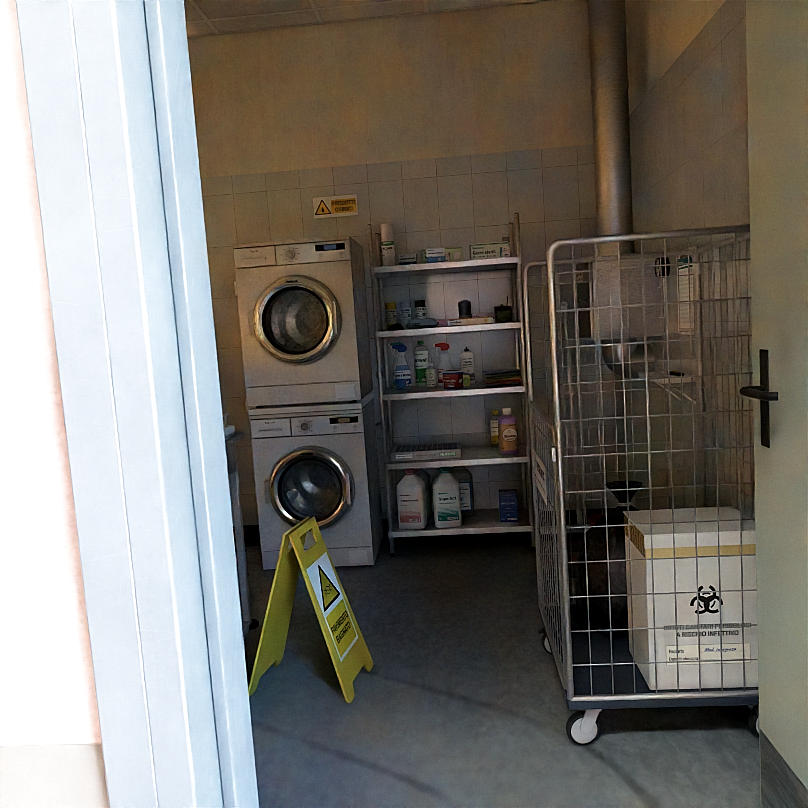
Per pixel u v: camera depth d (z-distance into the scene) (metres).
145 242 0.612
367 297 4.336
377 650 2.890
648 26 3.181
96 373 0.612
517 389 3.909
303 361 3.734
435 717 2.367
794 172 1.455
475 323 3.979
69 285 0.606
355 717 2.401
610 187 3.294
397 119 4.216
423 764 2.118
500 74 4.149
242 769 0.737
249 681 2.703
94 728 0.663
